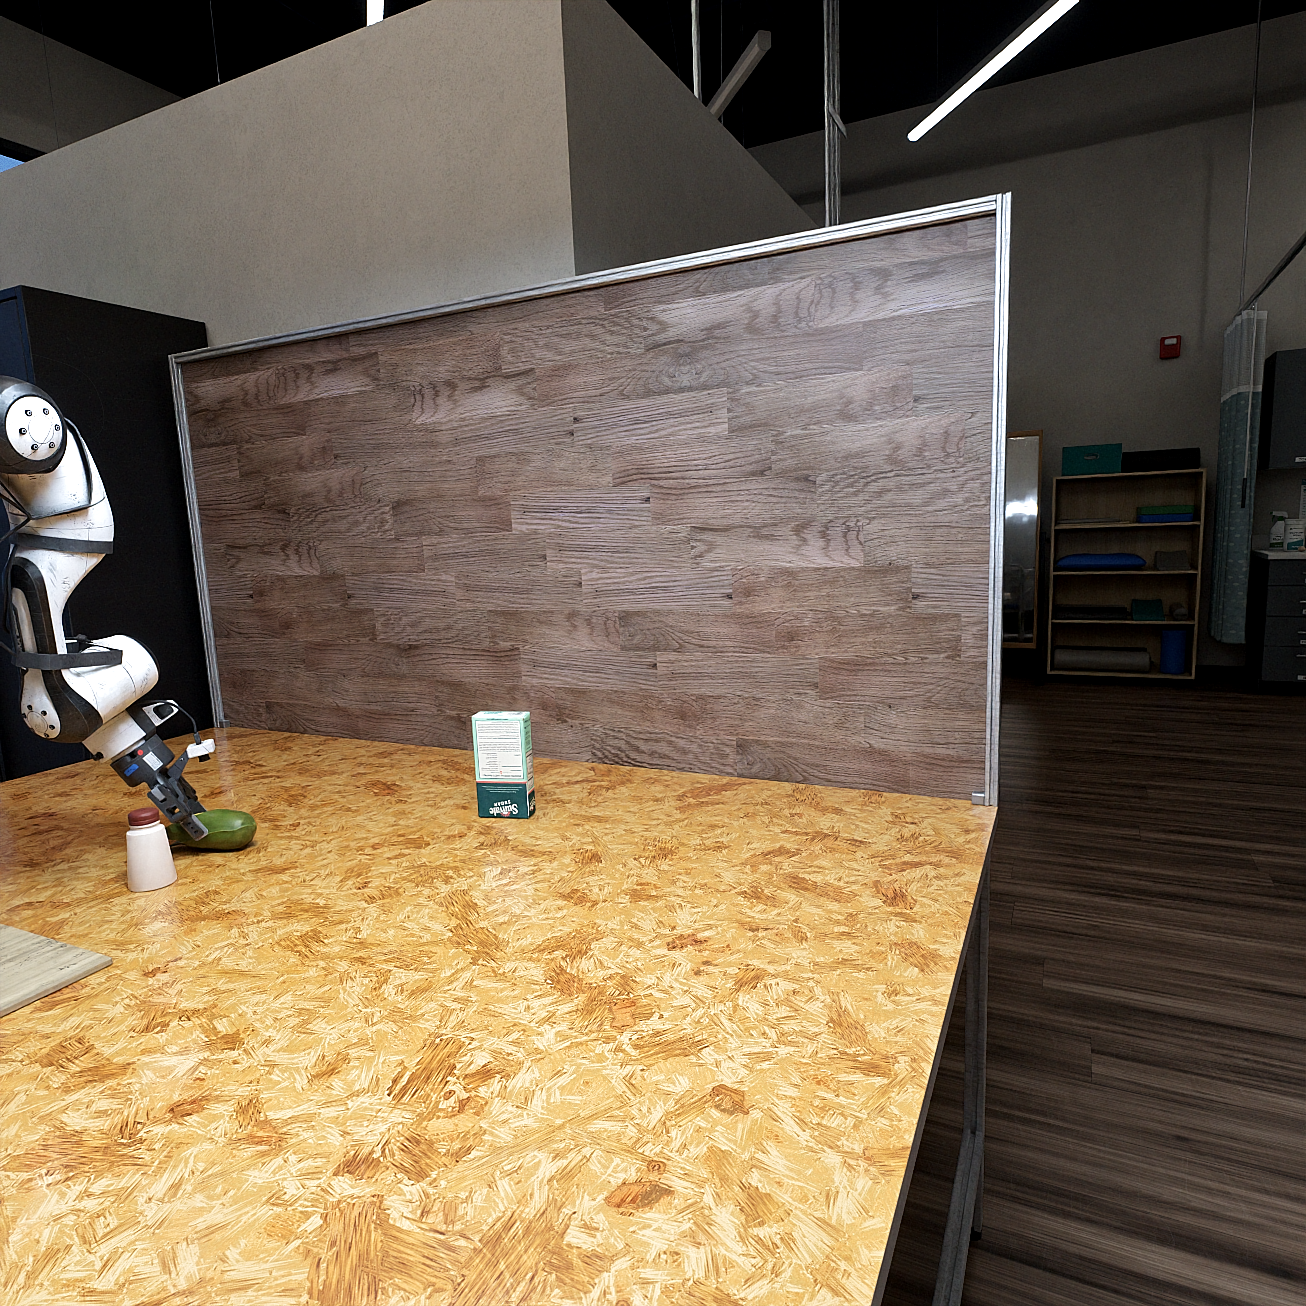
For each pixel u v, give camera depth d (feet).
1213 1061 6.402
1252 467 17.153
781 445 4.825
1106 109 19.071
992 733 4.518
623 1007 2.823
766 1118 2.273
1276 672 17.730
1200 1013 7.005
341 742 6.598
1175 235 18.873
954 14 20.088
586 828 4.501
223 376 6.699
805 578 4.885
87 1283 1.855
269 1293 1.811
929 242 4.326
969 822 4.350
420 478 5.997
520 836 4.426
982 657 4.527
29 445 3.064
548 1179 2.094
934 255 4.325
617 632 5.489
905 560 4.624
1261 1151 5.503
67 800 5.396
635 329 5.106
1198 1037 6.695
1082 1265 4.736
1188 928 8.399
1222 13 17.921
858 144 21.461
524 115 5.648
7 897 3.932
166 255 7.358
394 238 6.268
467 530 5.888
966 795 4.677
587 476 5.407
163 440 6.957
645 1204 2.004
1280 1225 4.940
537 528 5.633
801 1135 2.206
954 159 20.563
